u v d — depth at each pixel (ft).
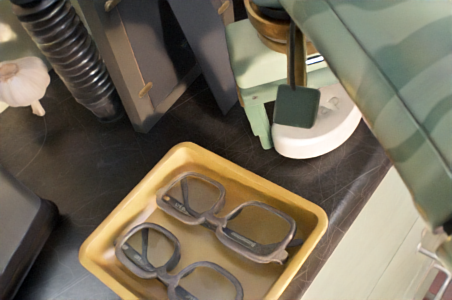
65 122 1.806
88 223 1.490
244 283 1.235
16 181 1.358
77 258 1.421
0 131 1.866
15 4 1.343
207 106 1.676
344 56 0.684
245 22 1.167
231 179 1.412
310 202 1.249
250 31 1.147
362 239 1.634
